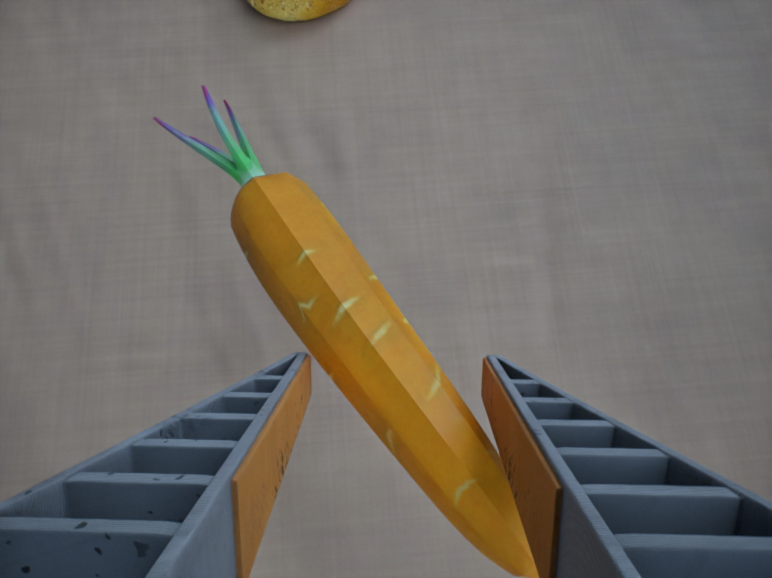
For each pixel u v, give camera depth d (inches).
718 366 10.23
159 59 12.00
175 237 10.78
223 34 12.22
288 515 9.33
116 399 9.85
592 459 3.64
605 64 12.18
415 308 10.45
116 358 10.06
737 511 3.13
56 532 2.75
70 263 10.58
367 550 9.20
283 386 4.97
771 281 10.74
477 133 11.60
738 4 12.74
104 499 3.27
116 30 12.20
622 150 11.54
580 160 11.46
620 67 12.16
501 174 11.32
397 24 12.39
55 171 11.15
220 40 12.18
